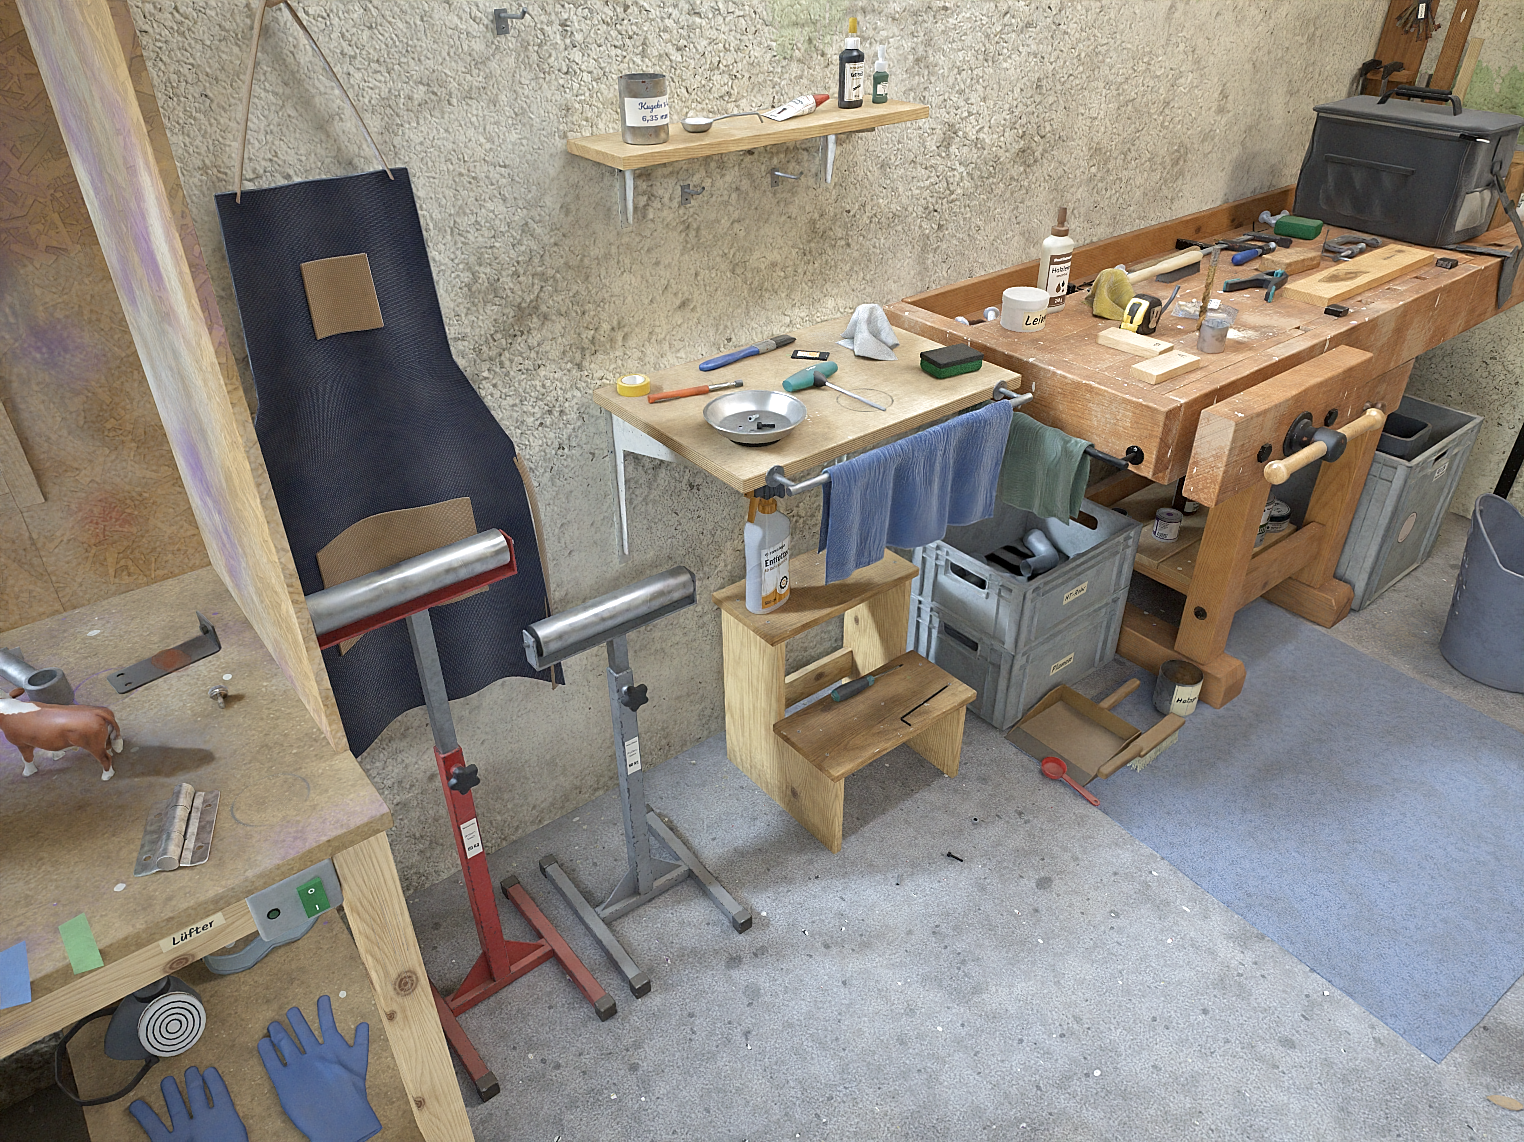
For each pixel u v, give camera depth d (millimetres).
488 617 1735
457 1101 1200
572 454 1733
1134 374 1721
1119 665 2474
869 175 1877
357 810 940
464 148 1411
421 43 1324
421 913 1890
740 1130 1556
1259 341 1856
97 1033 1348
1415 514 2620
